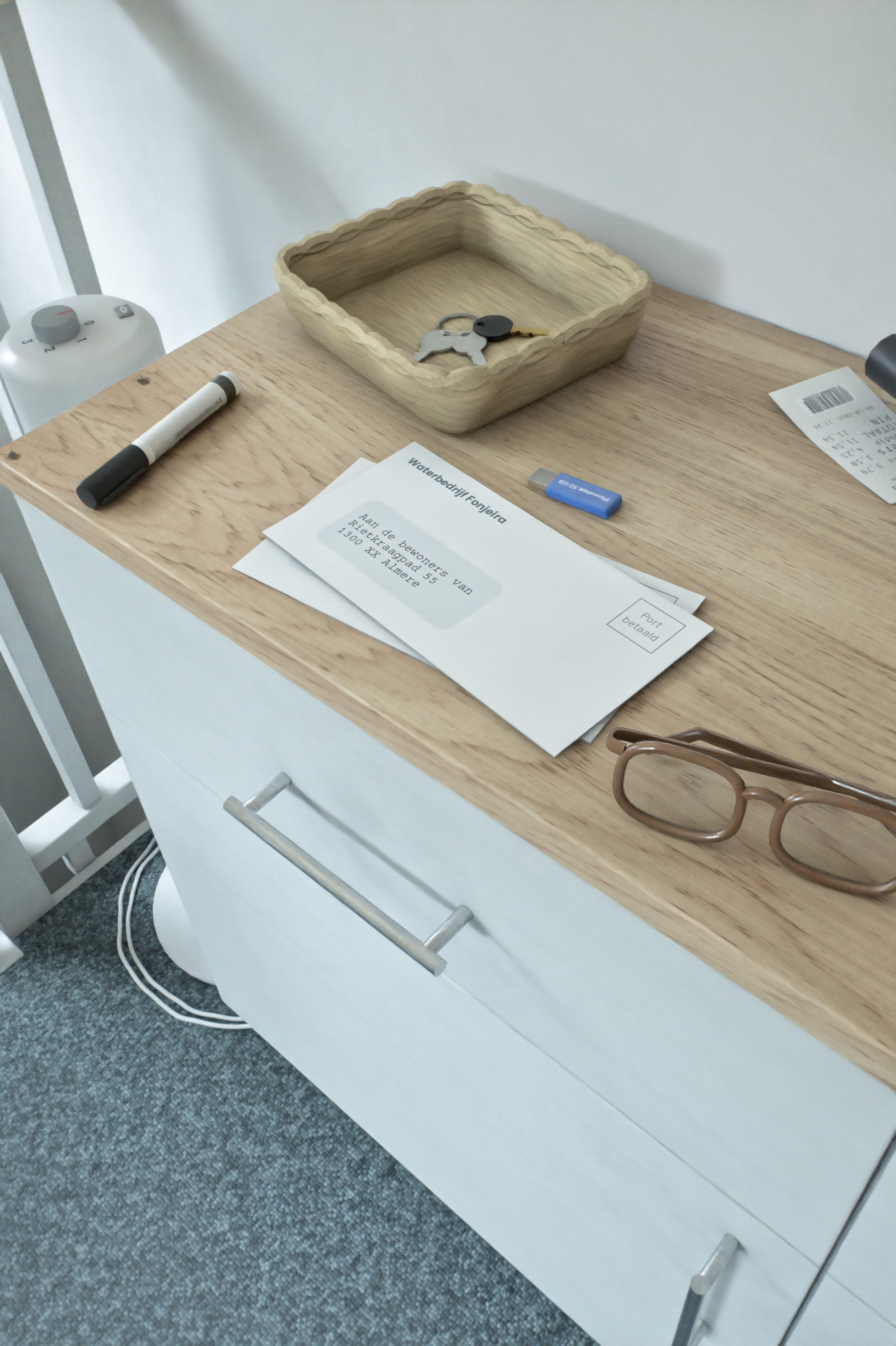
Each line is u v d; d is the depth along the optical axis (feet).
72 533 2.286
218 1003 4.548
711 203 2.430
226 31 3.123
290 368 2.475
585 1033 2.002
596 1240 2.651
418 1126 3.140
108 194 3.995
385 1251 3.901
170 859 3.281
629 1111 2.072
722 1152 1.905
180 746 2.609
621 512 2.097
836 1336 2.029
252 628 1.950
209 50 3.214
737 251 2.455
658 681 1.817
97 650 2.612
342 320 2.296
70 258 3.647
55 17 3.609
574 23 2.402
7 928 4.750
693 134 2.366
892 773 1.673
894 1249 1.695
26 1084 4.367
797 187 2.281
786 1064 1.594
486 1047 2.392
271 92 3.143
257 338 2.564
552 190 2.692
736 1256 2.128
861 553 1.989
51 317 2.907
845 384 2.296
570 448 2.233
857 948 1.490
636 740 1.624
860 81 2.083
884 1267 1.750
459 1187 3.225
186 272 3.948
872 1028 1.417
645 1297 2.651
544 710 1.774
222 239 3.694
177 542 2.109
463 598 1.952
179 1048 4.430
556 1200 2.680
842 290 2.344
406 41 2.728
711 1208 2.076
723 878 1.571
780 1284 2.064
